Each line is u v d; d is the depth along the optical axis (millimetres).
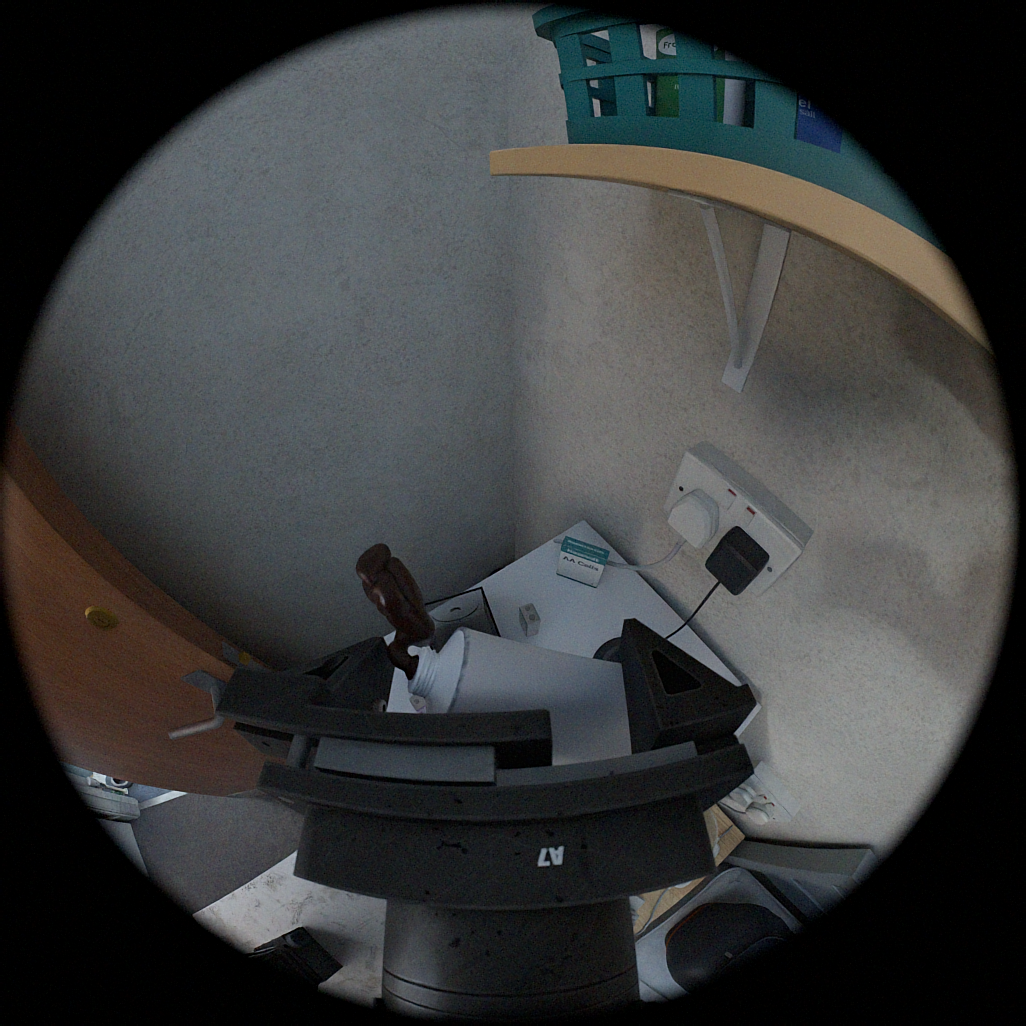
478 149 292
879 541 198
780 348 219
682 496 346
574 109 109
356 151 231
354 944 242
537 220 354
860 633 233
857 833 228
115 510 295
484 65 196
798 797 356
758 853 424
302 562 577
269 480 445
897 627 191
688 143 86
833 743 282
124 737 328
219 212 196
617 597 492
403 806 53
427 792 55
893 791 180
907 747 173
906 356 127
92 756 299
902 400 143
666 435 378
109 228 117
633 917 376
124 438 264
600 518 571
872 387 163
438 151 275
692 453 318
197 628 328
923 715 158
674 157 83
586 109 105
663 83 99
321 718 69
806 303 179
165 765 465
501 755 69
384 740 66
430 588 873
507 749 67
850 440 197
